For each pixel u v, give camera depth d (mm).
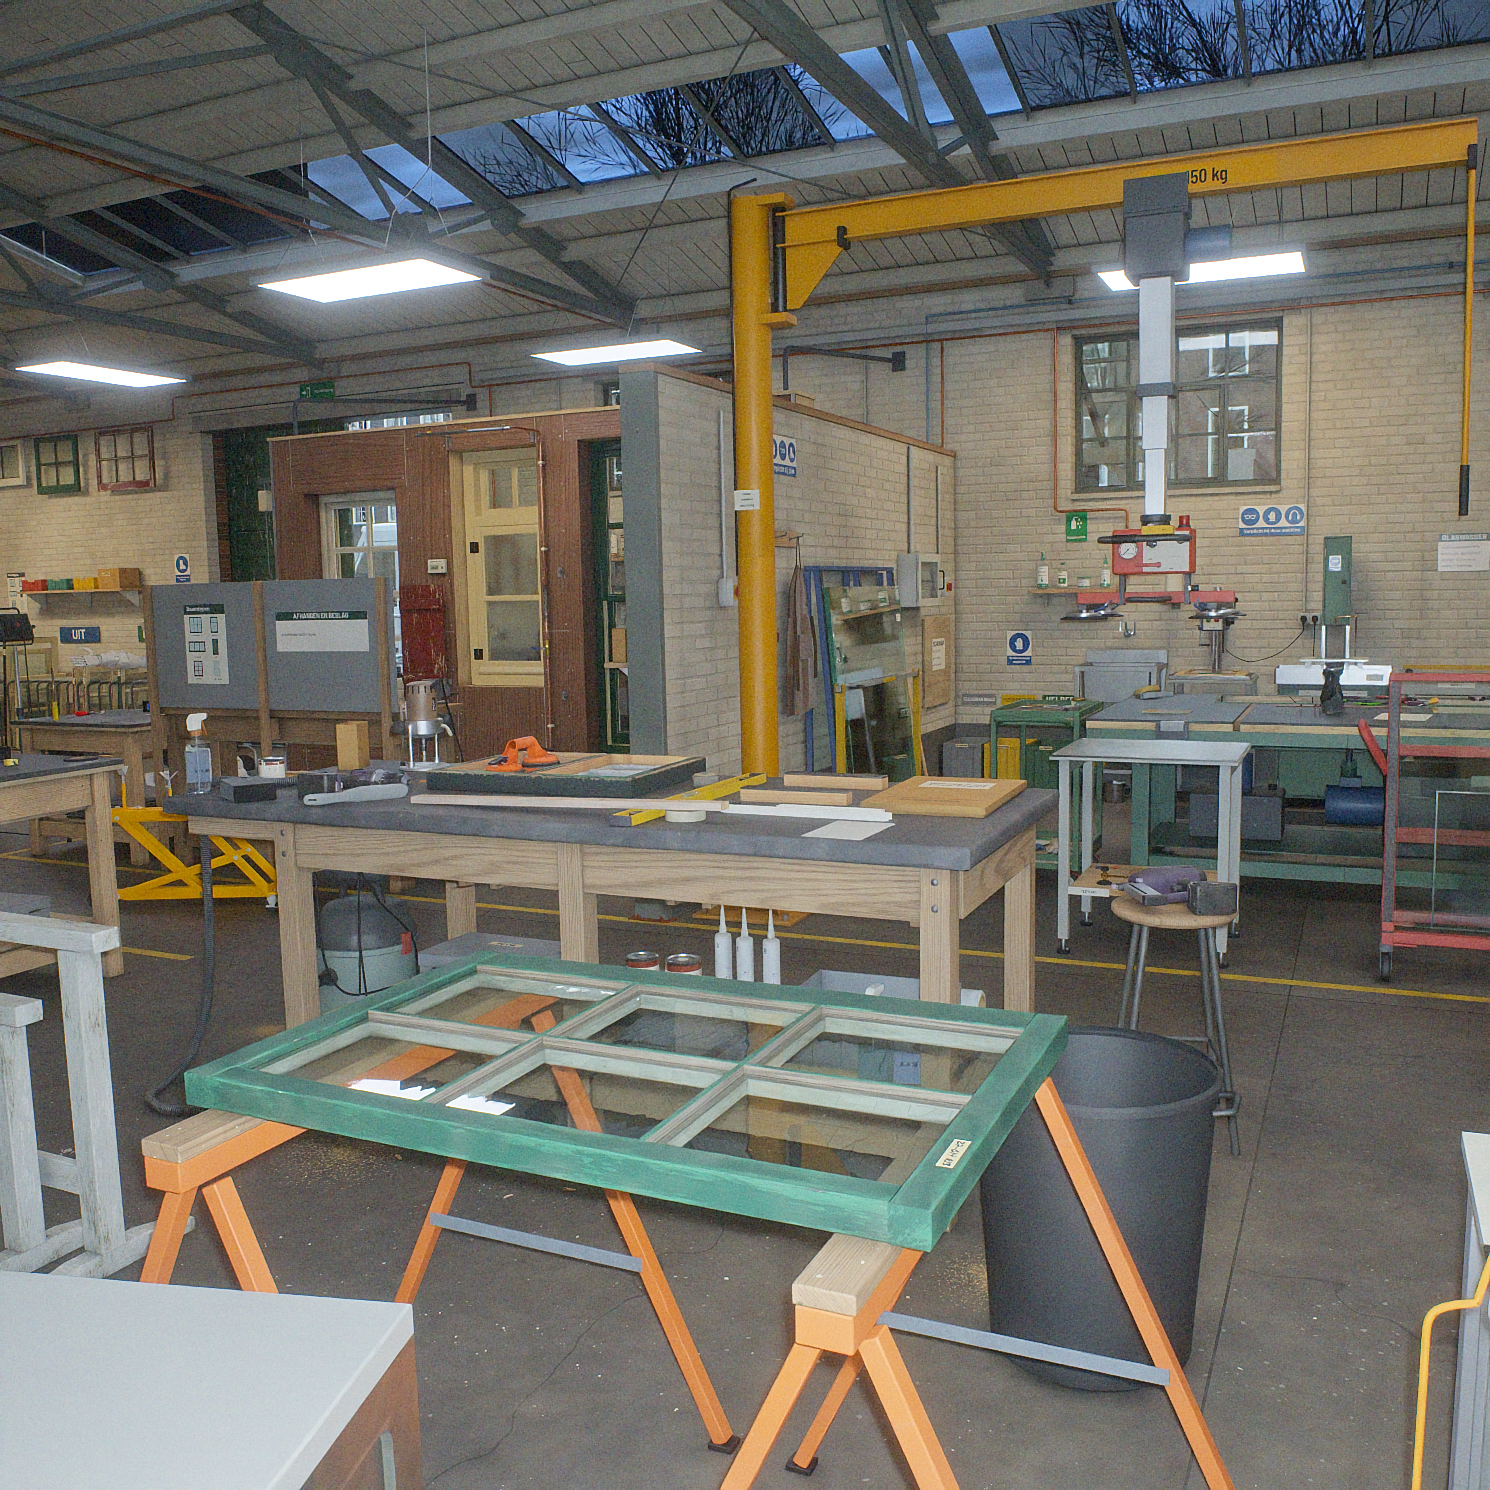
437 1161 3493
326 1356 733
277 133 8475
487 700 9083
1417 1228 2998
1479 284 8324
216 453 13161
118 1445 654
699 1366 2299
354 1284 2864
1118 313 9222
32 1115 2912
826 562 7635
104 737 7546
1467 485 4775
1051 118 7689
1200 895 3385
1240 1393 2403
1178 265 5014
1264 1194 3194
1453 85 6819
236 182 6947
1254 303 8894
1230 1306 2699
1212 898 3388
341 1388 703
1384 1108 3692
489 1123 1577
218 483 13203
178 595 7134
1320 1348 2537
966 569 9930
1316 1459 2209
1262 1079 3938
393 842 3615
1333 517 8841
